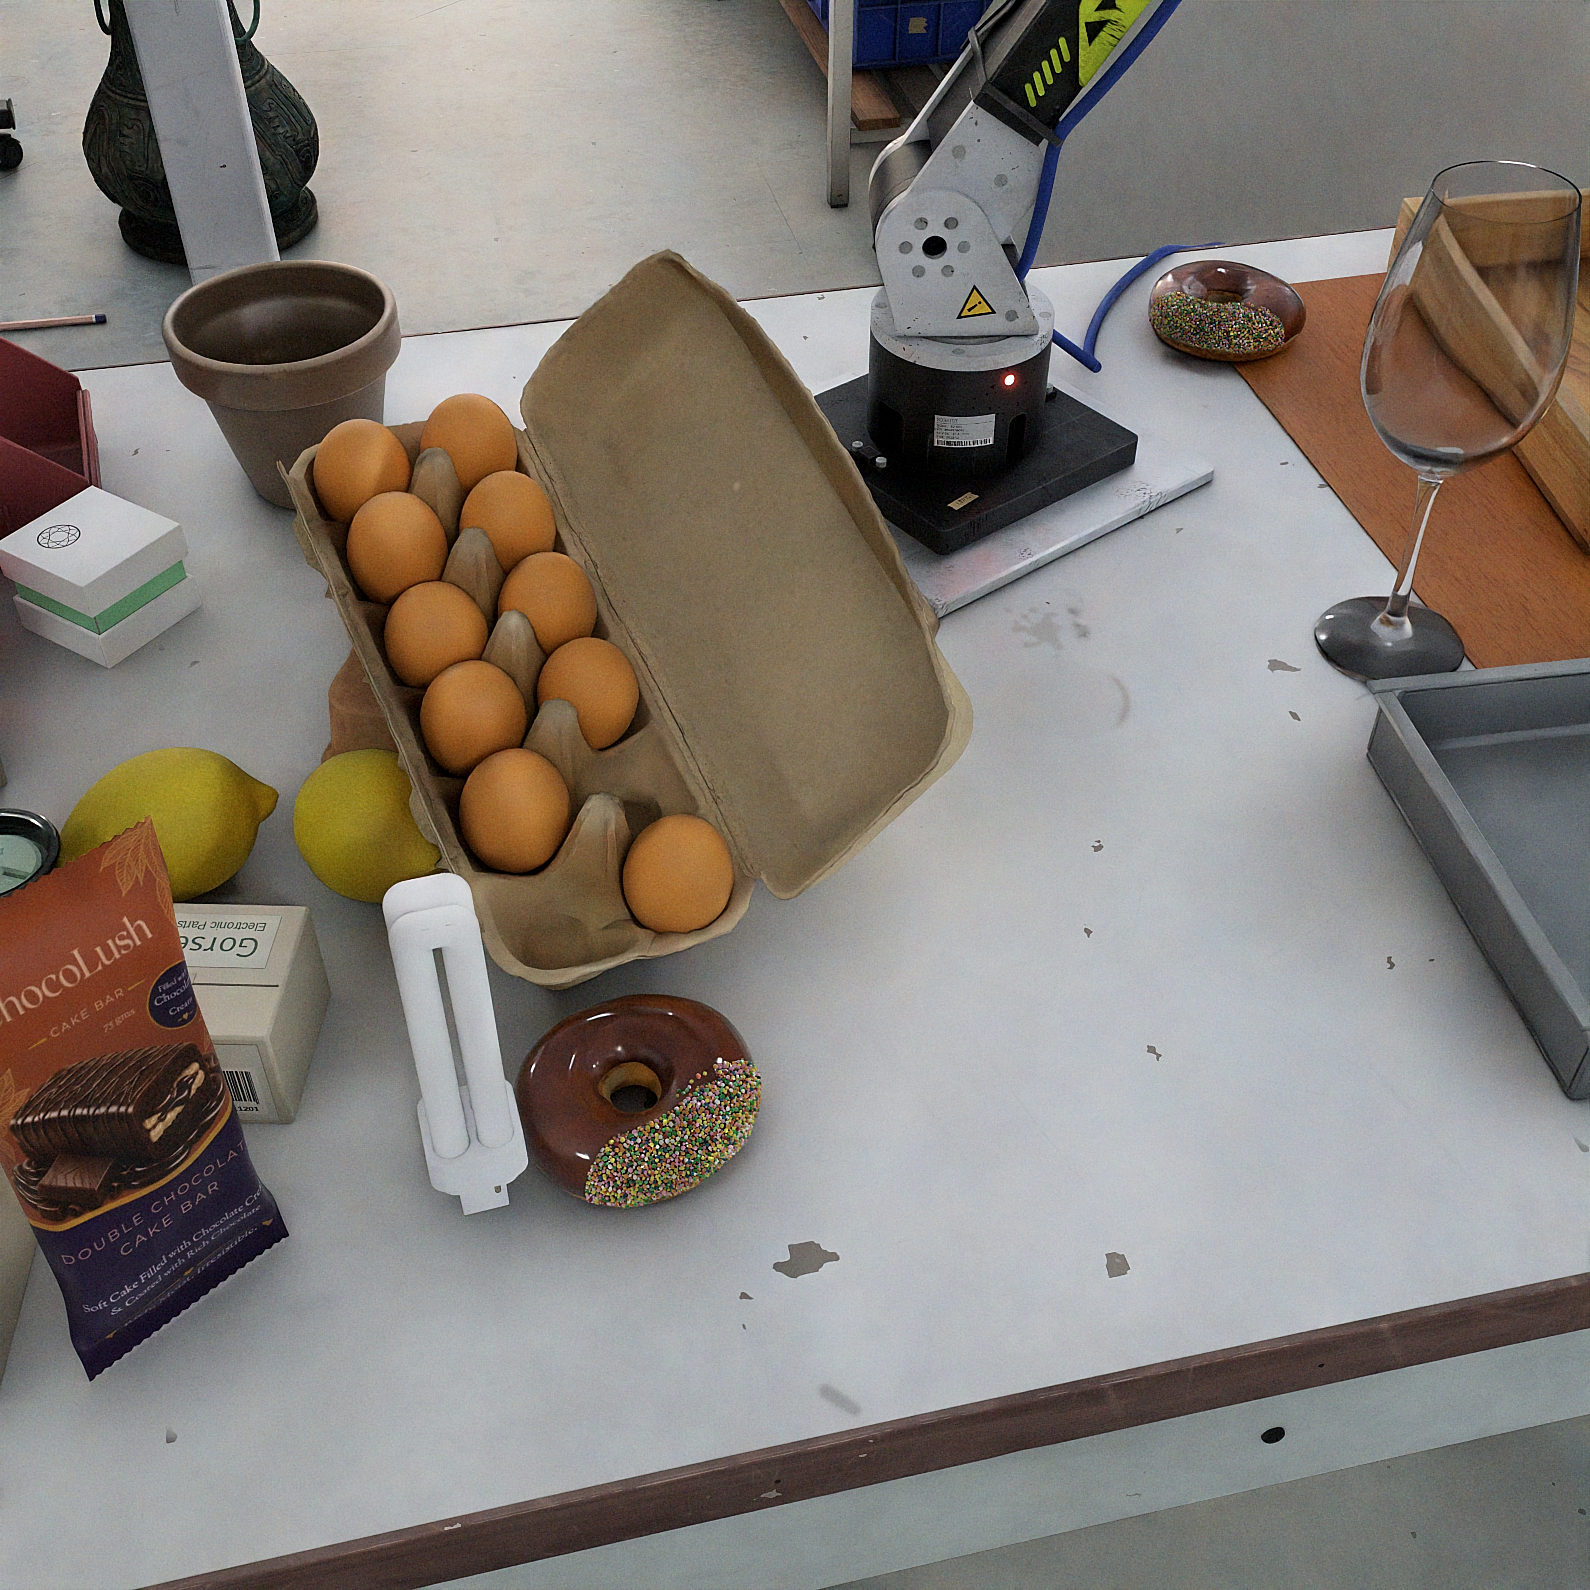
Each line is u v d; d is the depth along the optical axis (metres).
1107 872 0.776
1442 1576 1.328
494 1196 0.647
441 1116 0.600
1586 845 0.783
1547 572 0.931
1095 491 0.969
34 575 0.856
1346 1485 1.377
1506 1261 0.638
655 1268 0.634
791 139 3.118
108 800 0.722
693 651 0.798
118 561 0.853
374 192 2.962
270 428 0.916
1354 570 0.934
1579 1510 1.365
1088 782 0.817
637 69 3.332
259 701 0.855
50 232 2.850
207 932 0.680
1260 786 0.815
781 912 0.758
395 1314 0.621
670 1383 0.603
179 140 2.075
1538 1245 0.643
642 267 0.818
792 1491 0.602
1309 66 1.745
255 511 0.968
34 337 2.615
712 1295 0.627
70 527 0.872
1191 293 1.083
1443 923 0.755
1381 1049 0.706
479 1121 0.610
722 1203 0.654
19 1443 0.588
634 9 3.544
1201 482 0.986
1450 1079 0.696
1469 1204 0.655
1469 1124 0.681
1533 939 0.694
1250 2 1.772
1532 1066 0.701
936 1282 0.631
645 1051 0.671
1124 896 0.765
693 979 0.731
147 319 2.656
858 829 0.741
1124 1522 1.355
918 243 0.879
